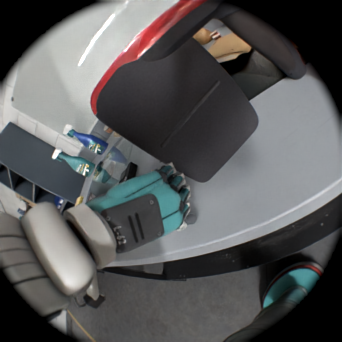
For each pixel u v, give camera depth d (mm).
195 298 995
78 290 63
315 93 108
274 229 139
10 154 775
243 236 148
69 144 1061
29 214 70
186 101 141
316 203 100
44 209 74
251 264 660
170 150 168
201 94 139
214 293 913
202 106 147
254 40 105
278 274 602
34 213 71
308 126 114
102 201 104
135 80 122
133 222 105
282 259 688
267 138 156
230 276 902
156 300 1252
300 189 107
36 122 884
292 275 495
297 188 110
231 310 739
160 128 153
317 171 97
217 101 146
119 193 110
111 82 119
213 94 141
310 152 107
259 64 204
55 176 990
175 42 102
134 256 255
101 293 115
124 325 1333
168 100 138
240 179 167
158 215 117
